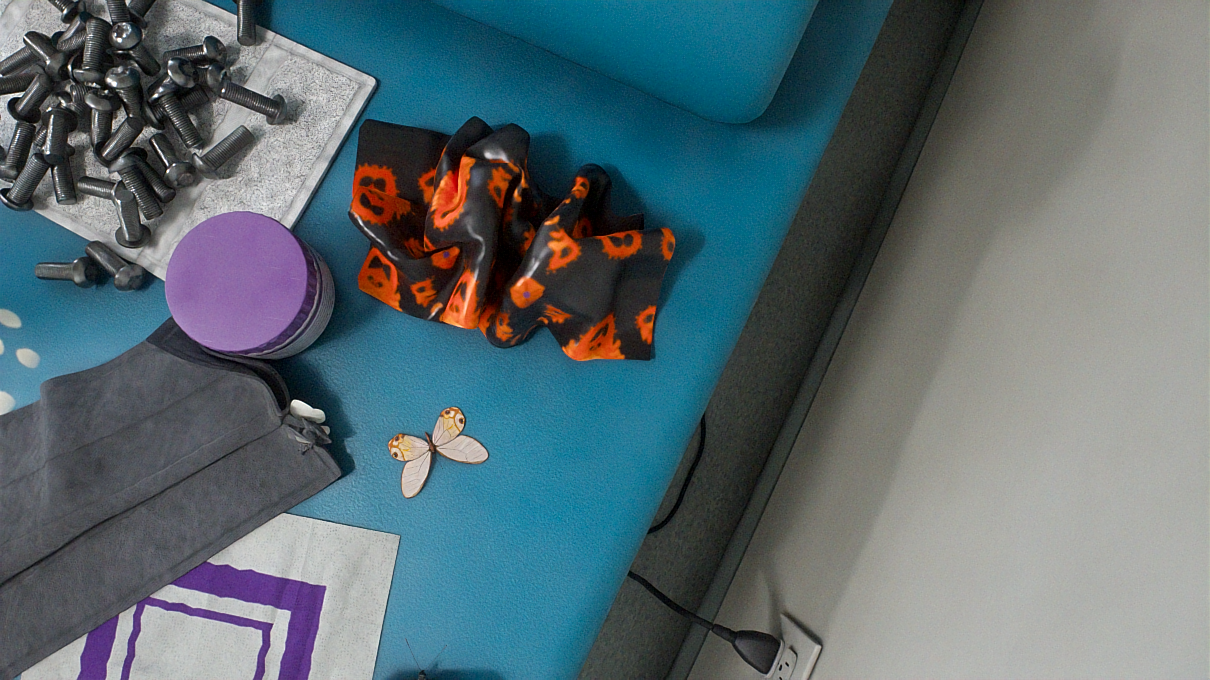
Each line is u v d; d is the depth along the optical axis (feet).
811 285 3.442
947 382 1.790
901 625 1.440
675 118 1.554
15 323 1.477
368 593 1.383
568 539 1.406
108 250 1.463
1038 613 1.059
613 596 1.426
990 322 1.707
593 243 1.284
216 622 1.373
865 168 3.542
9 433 1.430
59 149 1.421
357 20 1.595
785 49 1.180
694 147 1.542
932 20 3.683
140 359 1.453
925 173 2.962
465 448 1.430
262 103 1.472
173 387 1.432
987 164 2.251
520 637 1.374
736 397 3.352
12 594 1.378
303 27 1.593
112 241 1.493
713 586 3.113
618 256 1.318
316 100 1.547
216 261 1.281
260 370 1.403
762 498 3.025
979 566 1.273
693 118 1.554
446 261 1.380
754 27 1.148
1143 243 1.232
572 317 1.393
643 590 3.207
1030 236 1.705
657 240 1.369
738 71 1.208
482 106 1.559
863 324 2.820
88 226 1.500
